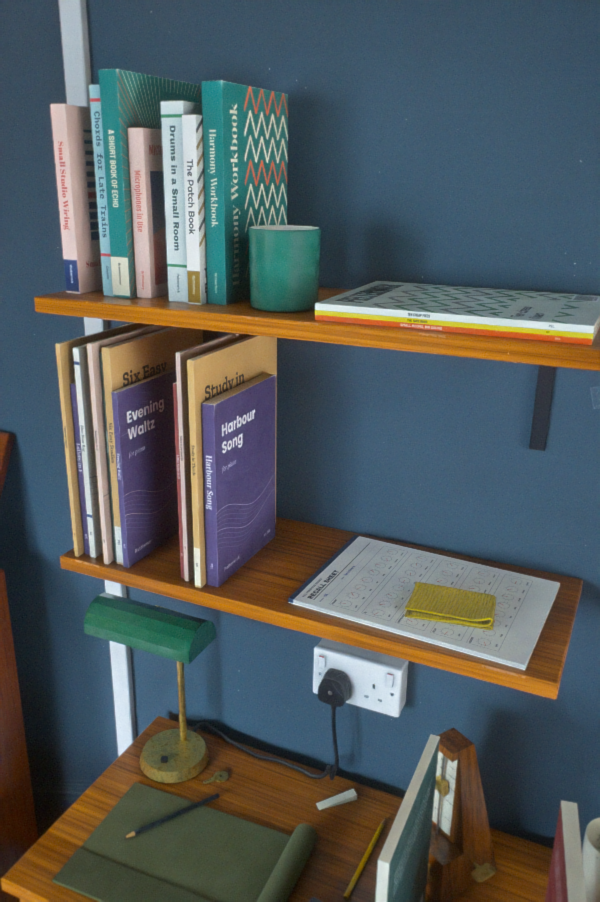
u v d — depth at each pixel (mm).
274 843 1184
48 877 1126
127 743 1536
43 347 1345
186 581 1043
